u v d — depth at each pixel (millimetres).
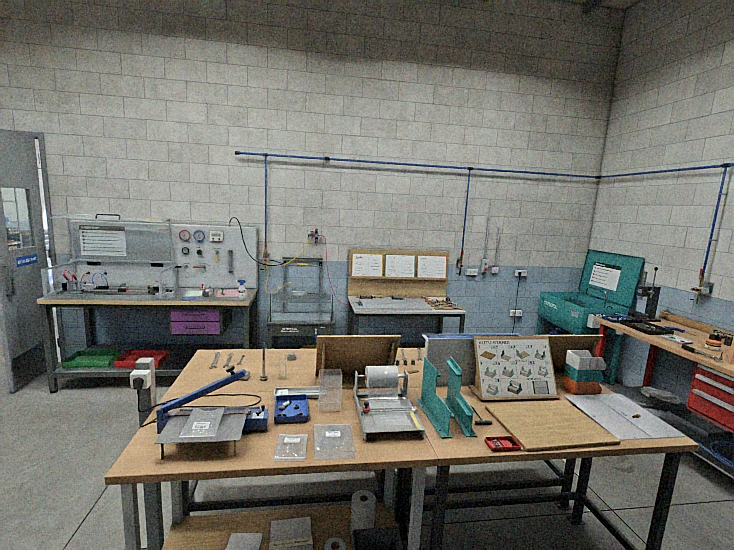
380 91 4203
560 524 2345
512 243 4769
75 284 3734
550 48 4387
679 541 2263
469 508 2437
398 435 1655
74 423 3131
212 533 1911
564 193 4746
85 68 3759
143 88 3865
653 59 4061
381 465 1482
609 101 4609
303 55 4023
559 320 4488
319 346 2023
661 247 3928
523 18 4281
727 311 3305
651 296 3661
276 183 4224
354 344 2043
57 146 3849
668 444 1687
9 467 2598
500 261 4791
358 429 1685
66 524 2174
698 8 3602
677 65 3796
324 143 4219
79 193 3957
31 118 3772
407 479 2118
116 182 3989
